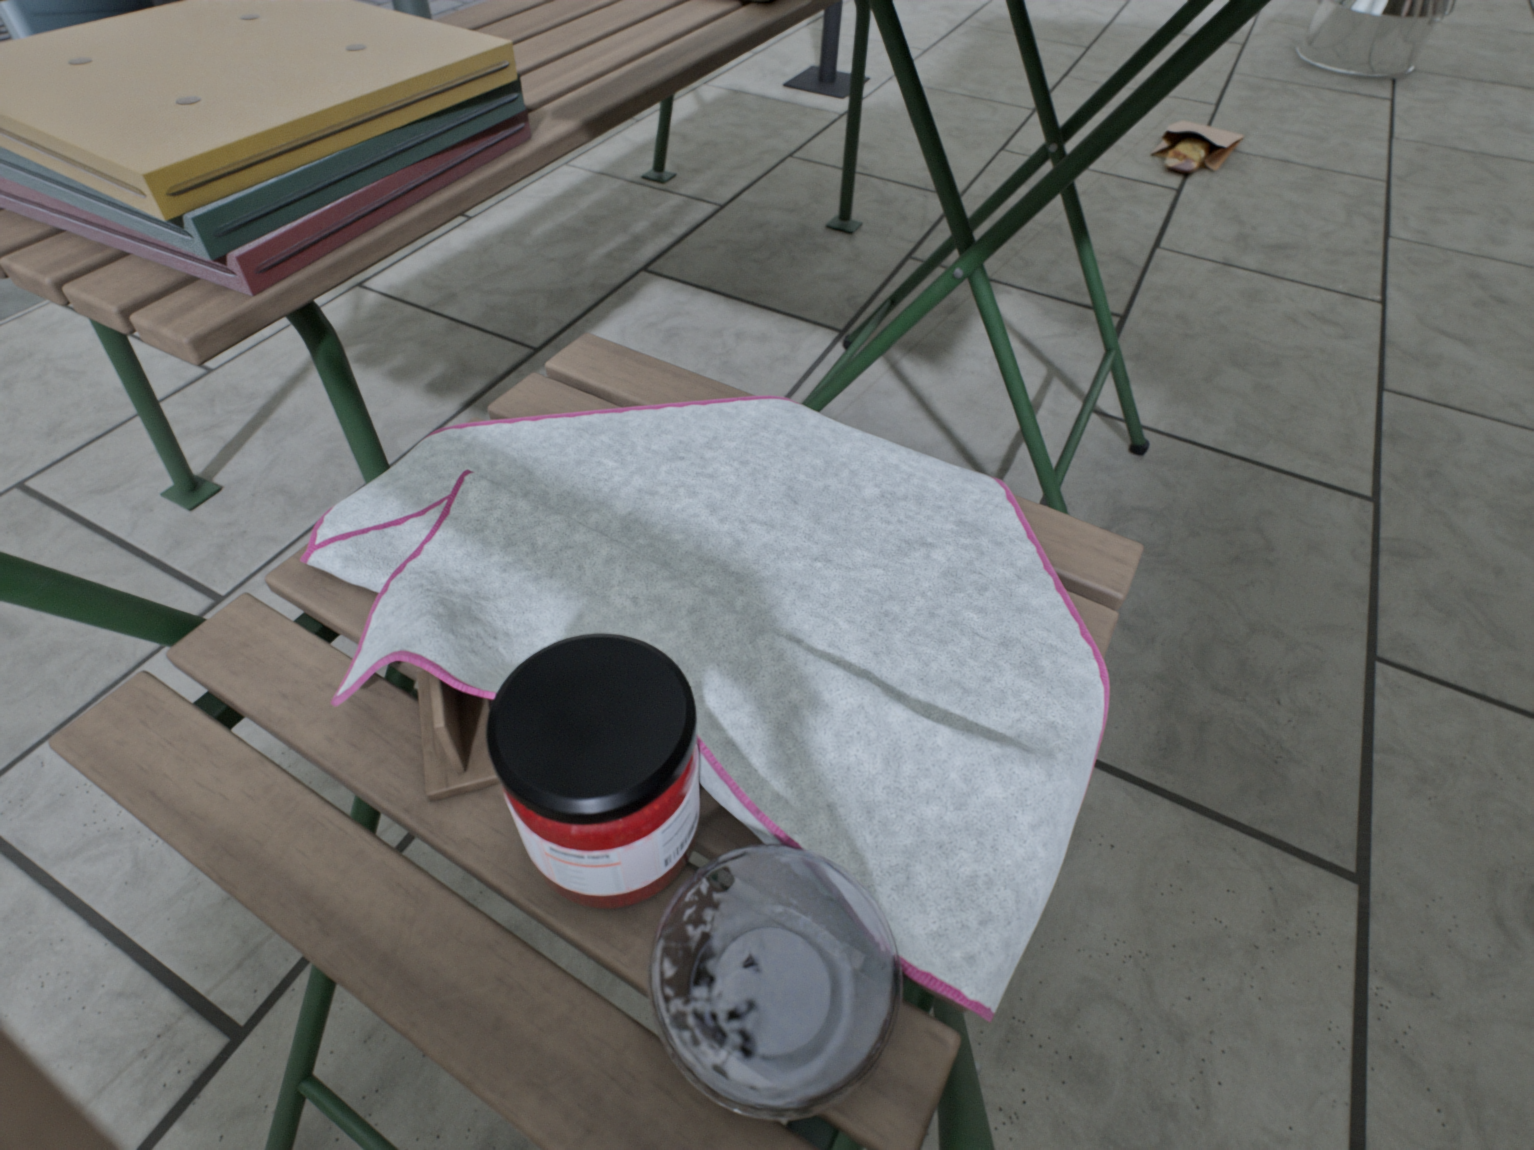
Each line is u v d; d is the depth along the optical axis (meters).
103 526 1.062
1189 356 1.373
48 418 1.204
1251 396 1.302
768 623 0.380
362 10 0.750
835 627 0.380
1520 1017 0.709
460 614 0.345
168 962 0.714
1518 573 1.056
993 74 2.295
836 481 0.446
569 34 1.003
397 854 0.307
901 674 0.363
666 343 1.363
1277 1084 0.669
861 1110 0.256
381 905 0.294
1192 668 0.946
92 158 0.535
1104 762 0.865
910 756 0.321
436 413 1.228
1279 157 1.947
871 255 1.579
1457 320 1.467
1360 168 1.910
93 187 0.561
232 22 0.718
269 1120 0.639
